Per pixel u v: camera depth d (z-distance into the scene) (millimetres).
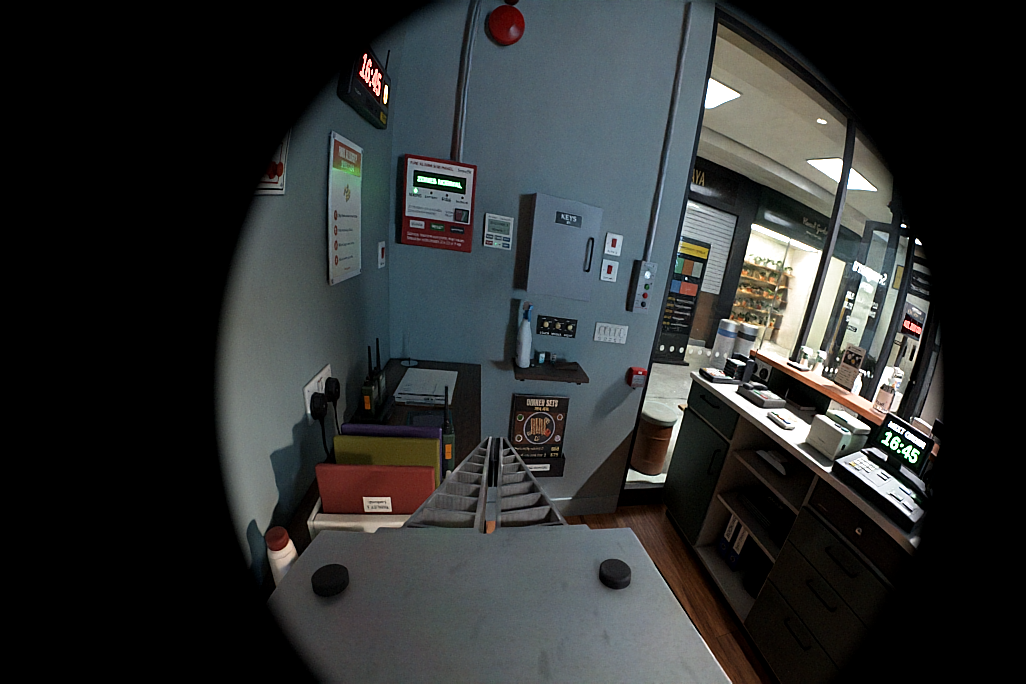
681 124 1429
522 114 1250
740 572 1703
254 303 460
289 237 552
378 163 1032
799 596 1160
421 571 54
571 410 1799
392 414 1030
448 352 1505
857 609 925
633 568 61
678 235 1656
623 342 1733
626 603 52
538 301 1540
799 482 1448
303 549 550
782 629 1212
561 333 1618
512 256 1439
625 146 1402
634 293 1620
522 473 131
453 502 106
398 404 1085
